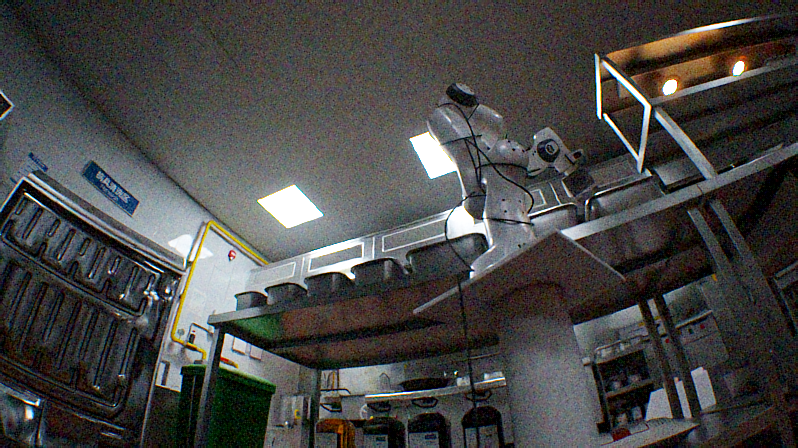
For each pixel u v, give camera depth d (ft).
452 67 8.342
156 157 10.125
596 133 9.991
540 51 7.857
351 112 9.396
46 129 6.133
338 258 11.957
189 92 8.337
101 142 8.167
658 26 6.746
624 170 8.846
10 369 1.360
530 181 11.807
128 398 2.303
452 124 2.904
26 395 1.389
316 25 7.284
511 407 1.574
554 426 1.300
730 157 7.006
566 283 1.866
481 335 4.526
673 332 3.264
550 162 3.563
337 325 3.994
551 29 7.328
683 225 2.503
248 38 7.342
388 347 4.775
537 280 1.799
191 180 11.151
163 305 3.117
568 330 1.652
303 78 8.432
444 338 4.524
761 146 6.466
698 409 2.505
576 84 8.585
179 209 11.070
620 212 2.382
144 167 9.842
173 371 8.602
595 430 1.282
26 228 1.985
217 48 7.398
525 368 1.575
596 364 7.002
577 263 1.677
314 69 8.246
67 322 2.079
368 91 8.876
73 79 7.065
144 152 9.881
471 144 2.628
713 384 2.782
